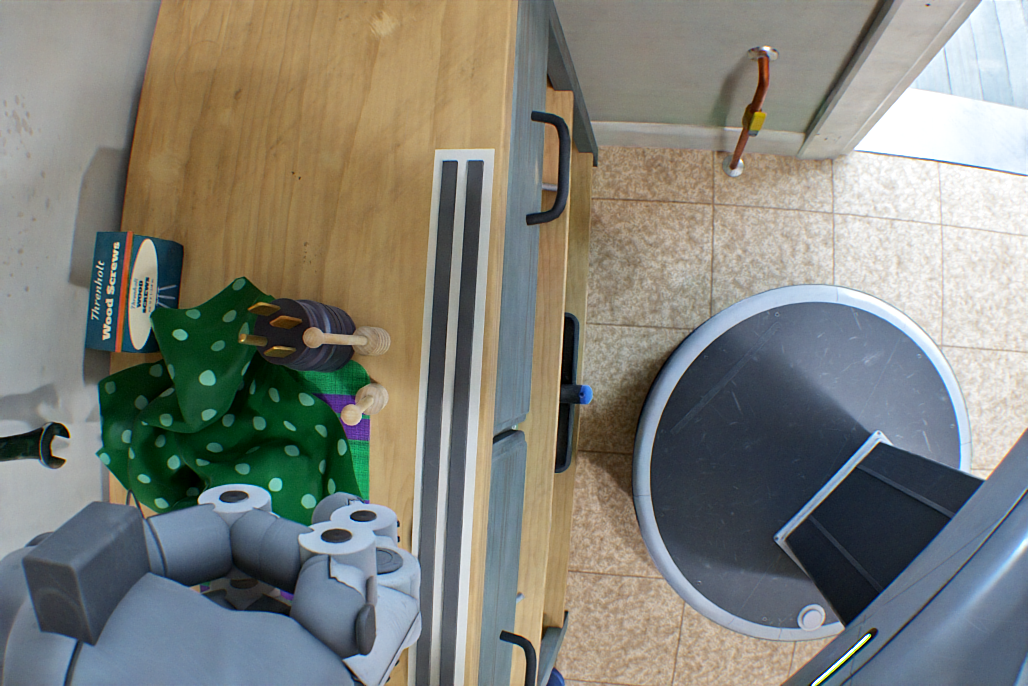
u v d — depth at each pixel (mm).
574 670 1369
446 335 496
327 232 521
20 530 479
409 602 215
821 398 1025
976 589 204
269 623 147
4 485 464
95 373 576
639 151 1351
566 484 1279
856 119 1018
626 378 1355
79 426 556
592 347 1370
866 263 1247
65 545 117
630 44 905
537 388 969
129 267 483
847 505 901
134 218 566
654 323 1343
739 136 1215
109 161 568
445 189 494
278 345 450
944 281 1206
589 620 1364
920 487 733
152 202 561
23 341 485
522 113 557
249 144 539
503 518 577
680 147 1325
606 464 1362
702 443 1068
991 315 1179
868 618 256
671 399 1080
